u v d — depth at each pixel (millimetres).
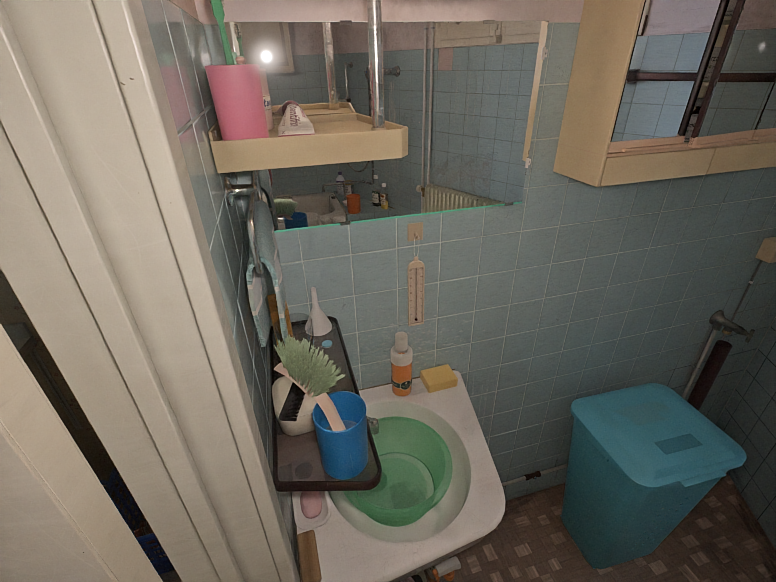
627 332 1323
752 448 1598
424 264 974
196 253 277
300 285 909
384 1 696
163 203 256
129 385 298
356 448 541
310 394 545
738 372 1656
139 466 353
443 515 927
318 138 534
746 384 1652
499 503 820
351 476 564
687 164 858
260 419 560
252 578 483
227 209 570
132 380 297
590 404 1289
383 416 1097
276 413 615
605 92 763
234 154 515
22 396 271
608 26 733
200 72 524
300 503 808
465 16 742
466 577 1403
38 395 285
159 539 405
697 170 874
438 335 1099
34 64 207
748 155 894
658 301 1289
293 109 659
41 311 267
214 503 402
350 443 529
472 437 966
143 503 375
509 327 1160
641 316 1302
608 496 1221
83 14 203
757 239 1276
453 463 1000
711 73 807
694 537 1501
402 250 938
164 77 329
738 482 1661
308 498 810
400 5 705
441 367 1143
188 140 382
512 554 1464
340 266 914
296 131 593
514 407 1351
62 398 1363
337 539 766
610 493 1208
